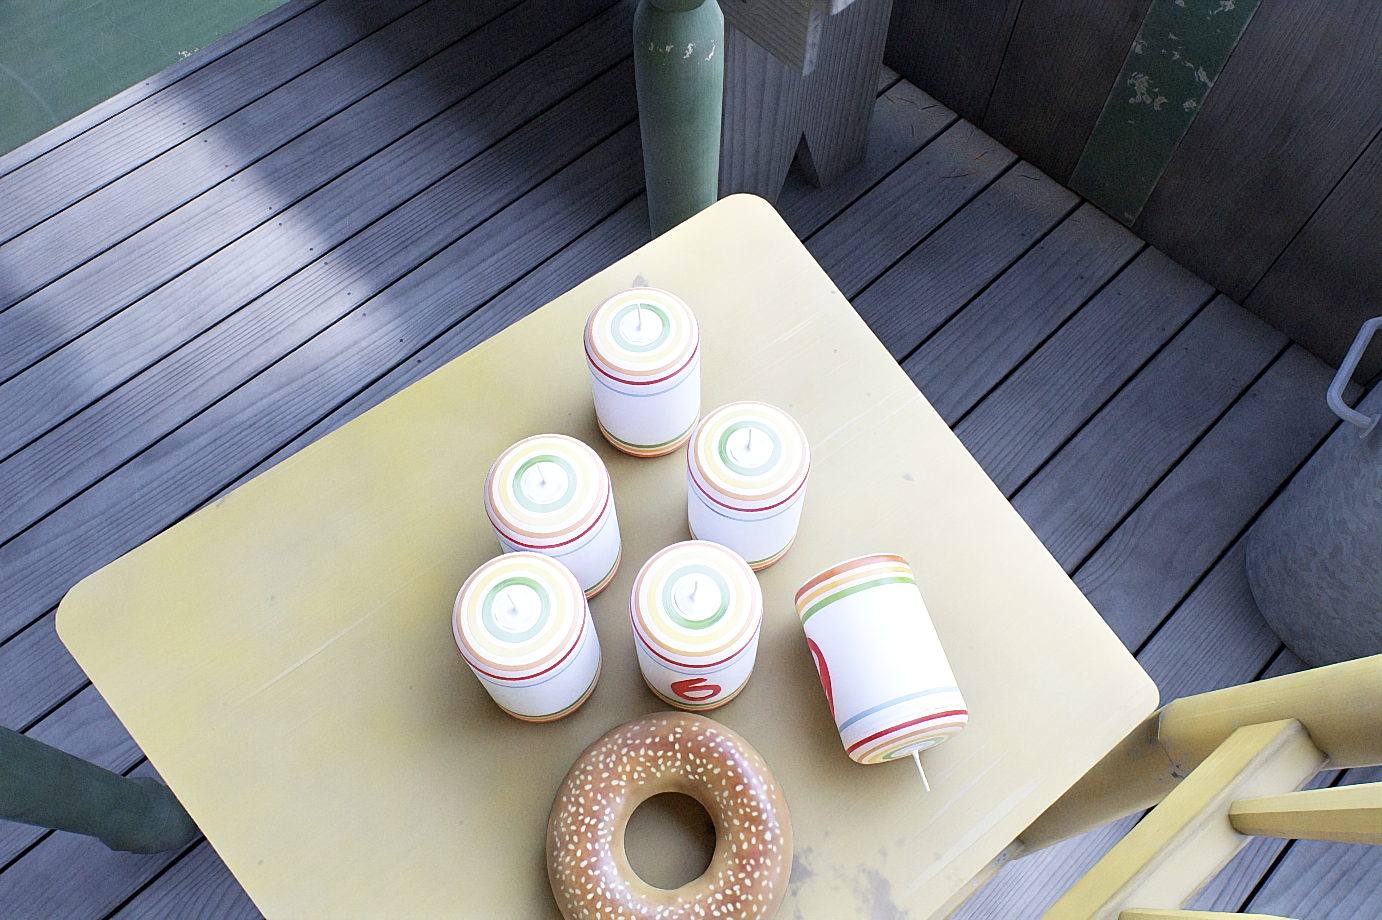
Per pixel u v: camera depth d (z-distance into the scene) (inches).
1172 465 41.41
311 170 47.80
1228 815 14.12
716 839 16.65
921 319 43.83
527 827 17.49
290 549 19.88
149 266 45.18
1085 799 22.12
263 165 47.94
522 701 16.83
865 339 22.16
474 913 16.87
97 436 41.19
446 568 19.69
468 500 20.37
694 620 15.86
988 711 18.40
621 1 53.21
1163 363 42.76
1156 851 13.98
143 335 43.47
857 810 17.61
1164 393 42.08
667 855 17.27
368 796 17.73
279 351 43.09
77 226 46.22
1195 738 17.26
